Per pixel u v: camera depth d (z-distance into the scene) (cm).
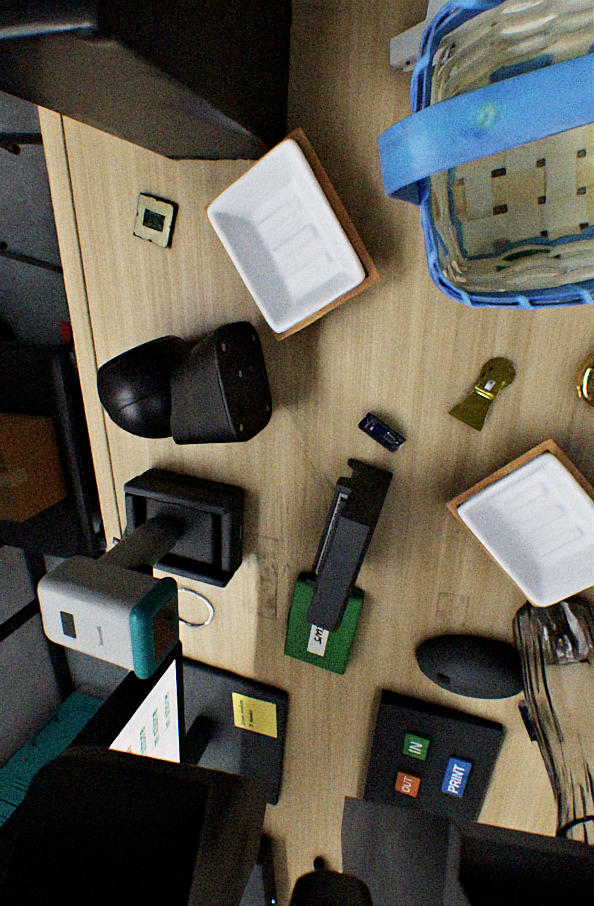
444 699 51.6
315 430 45.4
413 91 24.1
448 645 47.1
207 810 7.6
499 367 38.0
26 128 141.5
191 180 41.0
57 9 17.6
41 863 7.1
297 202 36.5
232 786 9.0
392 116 34.7
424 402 41.2
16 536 175.2
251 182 35.1
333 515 41.6
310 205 36.2
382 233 37.6
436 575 46.6
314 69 35.2
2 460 134.1
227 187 36.7
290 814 67.6
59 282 156.5
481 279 30.3
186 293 44.8
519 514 39.7
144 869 7.1
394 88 34.1
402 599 48.9
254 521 51.4
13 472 136.6
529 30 25.0
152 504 50.3
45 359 141.8
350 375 42.5
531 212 33.6
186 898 6.9
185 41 22.7
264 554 52.6
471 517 38.7
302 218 37.1
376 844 10.3
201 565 51.5
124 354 39.1
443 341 39.0
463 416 39.9
